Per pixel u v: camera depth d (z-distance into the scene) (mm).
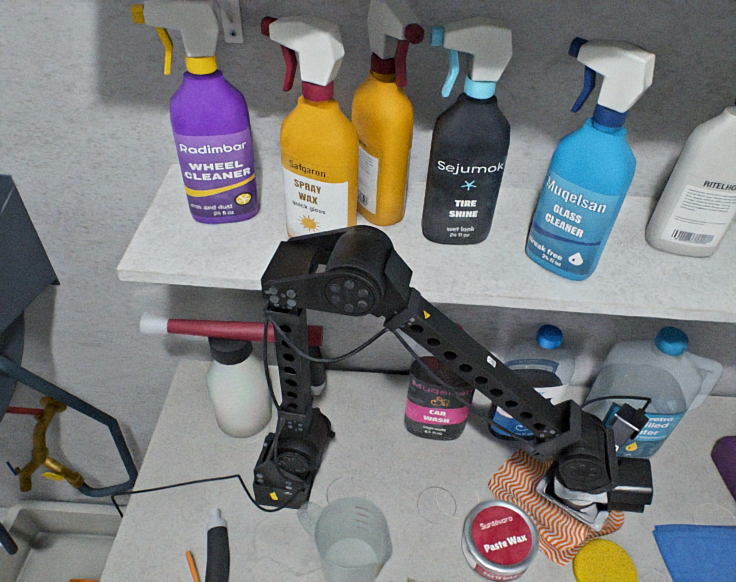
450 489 1061
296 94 828
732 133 702
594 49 614
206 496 1029
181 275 750
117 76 822
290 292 642
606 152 657
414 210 865
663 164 879
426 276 769
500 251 811
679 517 1046
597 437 780
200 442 1102
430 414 1067
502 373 724
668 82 792
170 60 677
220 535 952
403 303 657
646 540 1014
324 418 946
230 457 1083
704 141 715
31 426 1474
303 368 791
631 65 599
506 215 868
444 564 969
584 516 907
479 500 1049
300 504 1006
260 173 911
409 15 646
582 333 1144
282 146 702
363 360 1232
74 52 801
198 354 1244
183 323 960
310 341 958
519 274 780
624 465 815
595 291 765
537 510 1036
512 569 917
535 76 795
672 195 775
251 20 760
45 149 910
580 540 982
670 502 1065
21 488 1368
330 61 616
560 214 725
